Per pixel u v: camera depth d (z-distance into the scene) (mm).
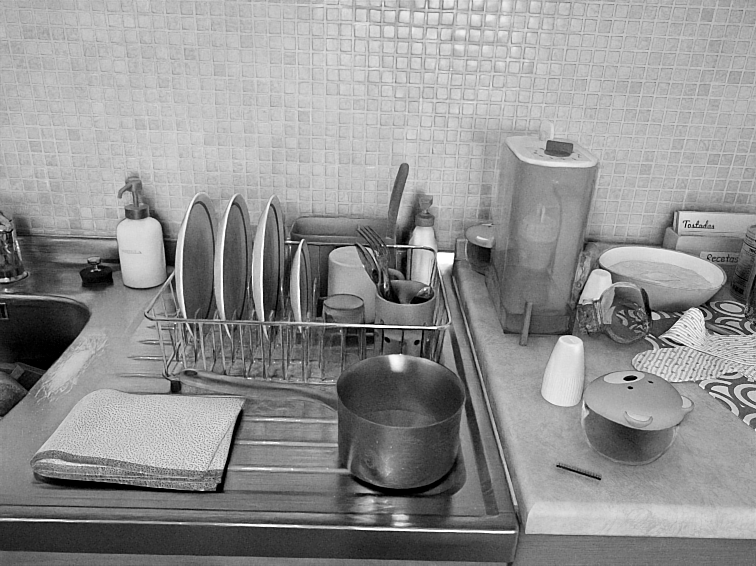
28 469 667
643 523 601
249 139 1062
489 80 1027
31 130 1052
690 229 1098
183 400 771
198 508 625
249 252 960
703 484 631
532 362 830
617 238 1140
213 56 1008
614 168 1089
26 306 1038
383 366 752
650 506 602
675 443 689
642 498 610
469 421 769
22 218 1115
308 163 1080
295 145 1067
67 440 683
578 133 1064
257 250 787
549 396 746
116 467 659
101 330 935
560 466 636
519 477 638
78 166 1078
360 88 1030
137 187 1021
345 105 1040
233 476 676
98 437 700
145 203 1105
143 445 691
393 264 1048
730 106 1047
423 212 1013
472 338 933
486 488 663
